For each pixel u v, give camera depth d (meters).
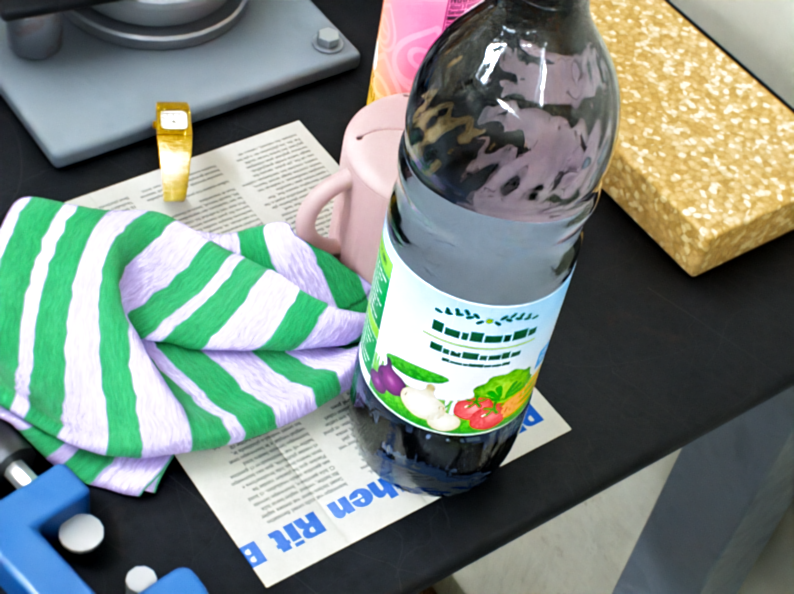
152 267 0.709
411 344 0.591
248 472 0.662
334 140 0.814
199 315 0.693
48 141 0.765
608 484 0.692
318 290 0.723
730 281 0.786
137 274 0.704
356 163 0.696
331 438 0.681
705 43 0.867
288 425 0.682
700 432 0.720
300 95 0.834
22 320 0.682
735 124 0.822
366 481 0.668
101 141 0.772
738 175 0.794
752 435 0.908
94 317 0.666
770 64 0.915
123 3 0.798
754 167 0.800
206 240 0.719
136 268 0.704
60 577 0.588
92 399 0.653
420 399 0.609
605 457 0.697
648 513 1.193
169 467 0.658
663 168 0.789
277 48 0.839
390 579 0.637
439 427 0.619
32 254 0.708
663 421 0.716
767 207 0.781
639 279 0.777
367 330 0.621
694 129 0.814
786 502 0.983
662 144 0.802
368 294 0.726
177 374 0.681
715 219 0.768
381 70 0.788
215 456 0.665
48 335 0.677
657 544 1.033
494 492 0.674
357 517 0.655
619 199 0.808
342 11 0.889
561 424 0.706
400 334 0.592
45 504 0.608
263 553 0.636
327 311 0.687
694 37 0.869
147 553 0.628
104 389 0.651
